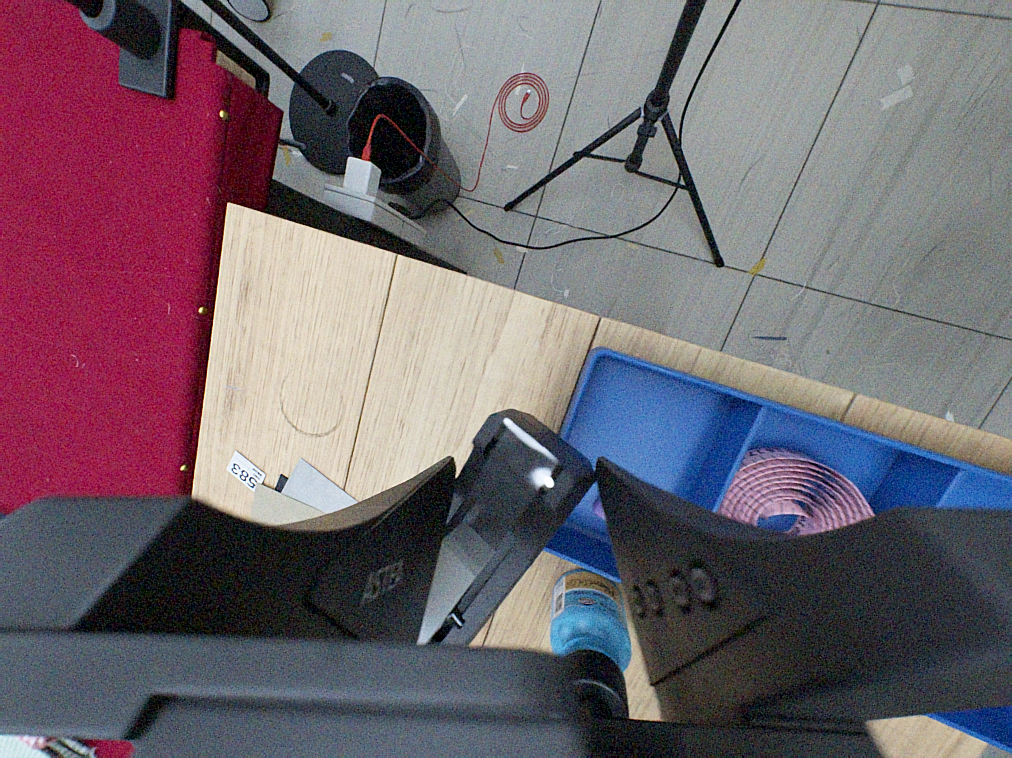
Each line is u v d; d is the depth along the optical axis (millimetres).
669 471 207
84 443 314
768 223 819
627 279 901
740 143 807
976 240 744
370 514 76
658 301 893
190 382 282
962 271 757
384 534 77
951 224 749
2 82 272
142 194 260
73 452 319
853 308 807
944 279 764
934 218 753
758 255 832
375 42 950
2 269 303
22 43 263
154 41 228
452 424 237
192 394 286
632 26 819
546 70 870
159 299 272
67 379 307
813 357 839
